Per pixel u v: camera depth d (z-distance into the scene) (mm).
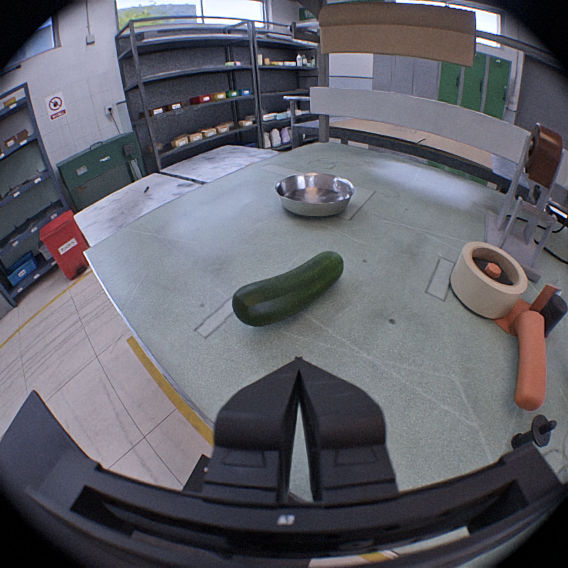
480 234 396
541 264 326
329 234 401
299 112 3323
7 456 129
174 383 227
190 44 1897
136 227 470
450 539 101
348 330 267
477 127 463
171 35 1745
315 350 252
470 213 456
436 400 198
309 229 414
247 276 338
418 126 578
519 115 1864
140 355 1167
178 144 2225
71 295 1532
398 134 806
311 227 419
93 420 884
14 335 1232
